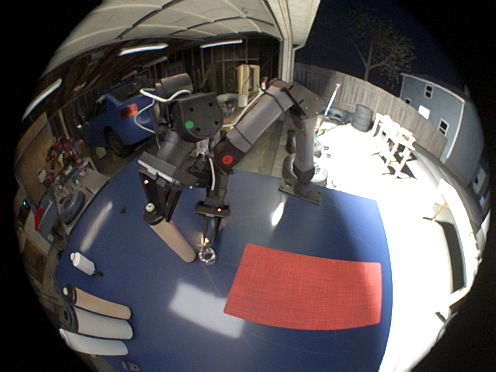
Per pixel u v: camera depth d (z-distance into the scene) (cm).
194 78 427.5
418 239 114.0
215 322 28.5
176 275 37.1
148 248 42.1
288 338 25.1
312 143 41.5
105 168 224.3
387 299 26.5
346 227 49.2
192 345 22.4
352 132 348.3
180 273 37.7
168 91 18.5
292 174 173.8
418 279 75.5
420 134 424.0
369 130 395.0
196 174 35.7
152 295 31.1
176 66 395.4
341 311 28.4
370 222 49.9
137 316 24.7
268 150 246.9
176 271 38.0
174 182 23.4
